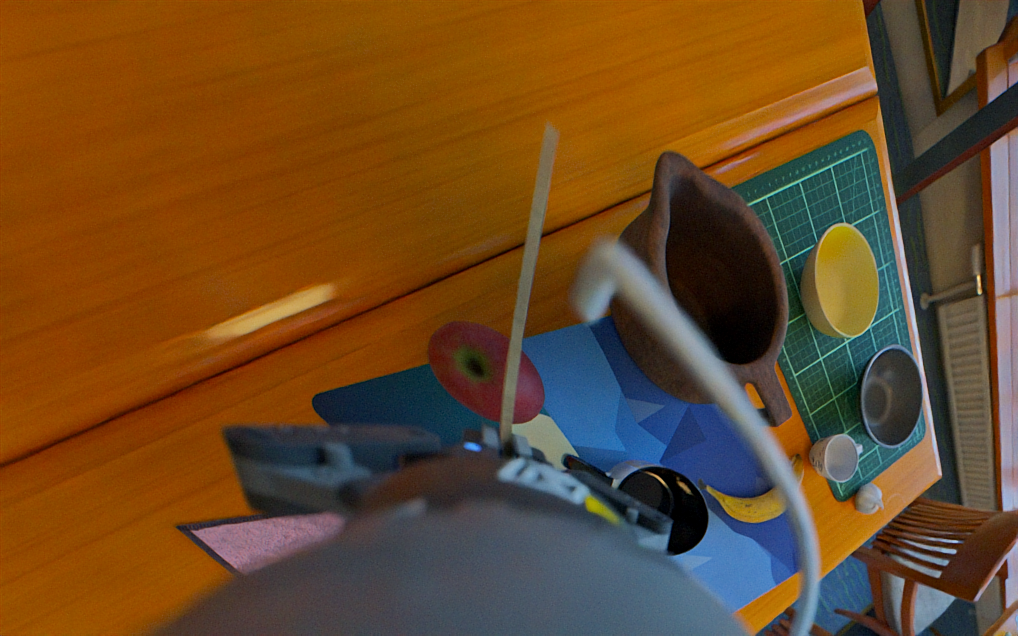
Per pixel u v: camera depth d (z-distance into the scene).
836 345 0.482
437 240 0.271
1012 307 1.218
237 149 0.217
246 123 0.215
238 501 0.266
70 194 0.197
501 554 0.052
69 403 0.219
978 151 0.799
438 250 0.273
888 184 0.440
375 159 0.243
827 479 0.561
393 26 0.229
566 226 0.312
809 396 0.488
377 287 0.265
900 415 0.565
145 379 0.229
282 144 0.224
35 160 0.189
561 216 0.303
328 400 0.269
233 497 0.264
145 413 0.234
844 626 1.875
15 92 0.181
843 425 0.538
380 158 0.244
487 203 0.276
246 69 0.209
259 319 0.243
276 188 0.228
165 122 0.203
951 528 1.062
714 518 0.480
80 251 0.203
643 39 0.288
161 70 0.197
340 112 0.230
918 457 0.662
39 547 0.230
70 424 0.223
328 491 0.108
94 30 0.185
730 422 0.442
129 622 0.260
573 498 0.107
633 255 0.246
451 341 0.259
